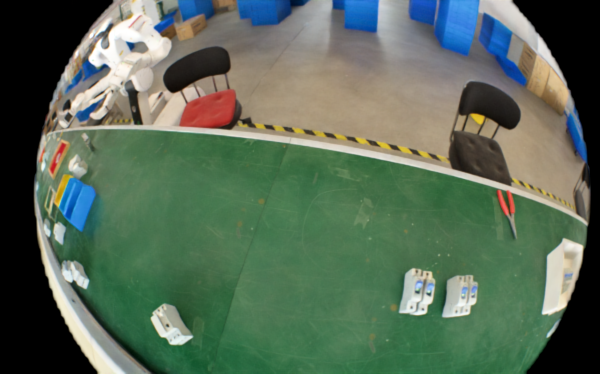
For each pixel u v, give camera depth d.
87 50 8.097
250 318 0.427
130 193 0.591
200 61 1.005
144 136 0.713
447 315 0.378
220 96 1.130
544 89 1.908
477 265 0.444
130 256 0.492
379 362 0.369
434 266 0.457
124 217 0.551
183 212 0.550
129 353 0.350
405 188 0.553
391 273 0.459
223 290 0.456
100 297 0.423
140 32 0.719
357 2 2.236
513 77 2.194
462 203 0.524
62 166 0.736
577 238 0.392
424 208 0.525
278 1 2.555
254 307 0.438
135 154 0.672
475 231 0.485
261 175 0.591
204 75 1.078
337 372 0.365
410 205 0.531
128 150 0.688
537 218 0.477
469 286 0.368
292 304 0.440
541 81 1.834
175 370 0.353
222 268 0.480
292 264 0.481
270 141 0.644
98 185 0.622
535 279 0.390
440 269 0.452
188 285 0.460
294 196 0.557
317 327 0.415
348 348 0.390
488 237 0.473
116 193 0.596
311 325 0.418
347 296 0.443
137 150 0.681
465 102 0.771
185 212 0.550
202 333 0.407
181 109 1.354
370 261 0.475
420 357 0.362
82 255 0.484
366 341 0.394
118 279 0.457
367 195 0.549
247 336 0.408
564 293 0.310
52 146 0.942
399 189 0.553
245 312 0.433
